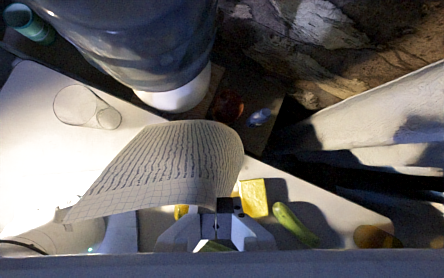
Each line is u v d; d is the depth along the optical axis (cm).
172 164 13.9
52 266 6.3
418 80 40.8
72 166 53.0
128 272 6.1
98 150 53.8
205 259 6.6
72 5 54.2
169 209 53.7
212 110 71.4
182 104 56.2
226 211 10.3
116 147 54.2
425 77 39.5
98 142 54.0
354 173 137.3
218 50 75.0
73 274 6.1
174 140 19.8
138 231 52.4
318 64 58.3
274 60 64.8
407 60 45.8
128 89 73.9
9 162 52.0
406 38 41.4
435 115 39.2
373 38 42.8
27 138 52.9
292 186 56.6
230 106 75.0
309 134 88.5
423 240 66.9
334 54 52.8
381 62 49.4
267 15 51.0
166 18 49.8
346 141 60.7
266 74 77.2
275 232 55.1
